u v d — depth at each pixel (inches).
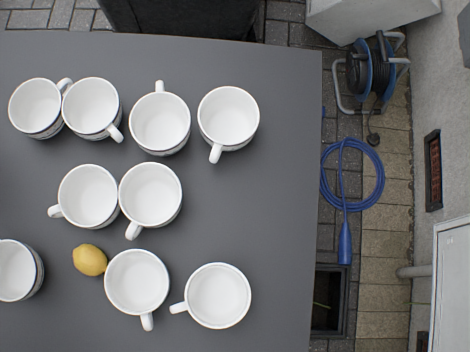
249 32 62.10
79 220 32.55
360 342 61.37
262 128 35.52
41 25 70.32
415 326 60.22
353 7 60.13
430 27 62.49
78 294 32.17
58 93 32.38
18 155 34.27
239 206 34.12
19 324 31.41
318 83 36.57
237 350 31.80
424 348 55.54
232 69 36.52
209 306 32.18
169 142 34.71
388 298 62.88
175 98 32.90
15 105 32.93
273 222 33.96
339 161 66.65
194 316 29.35
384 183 66.23
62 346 31.24
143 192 33.80
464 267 35.36
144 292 32.20
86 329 31.63
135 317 32.02
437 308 39.22
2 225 33.00
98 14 71.00
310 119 35.85
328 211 65.42
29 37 36.59
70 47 36.48
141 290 32.23
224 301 32.31
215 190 34.31
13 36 36.58
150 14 56.71
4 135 34.58
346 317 62.36
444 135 57.49
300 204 34.34
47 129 32.11
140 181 33.71
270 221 33.97
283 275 33.13
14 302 31.75
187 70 36.35
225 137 34.97
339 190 66.11
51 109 34.94
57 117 32.16
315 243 33.73
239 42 37.09
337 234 64.68
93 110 35.05
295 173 34.84
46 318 31.64
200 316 31.31
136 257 32.38
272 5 72.50
